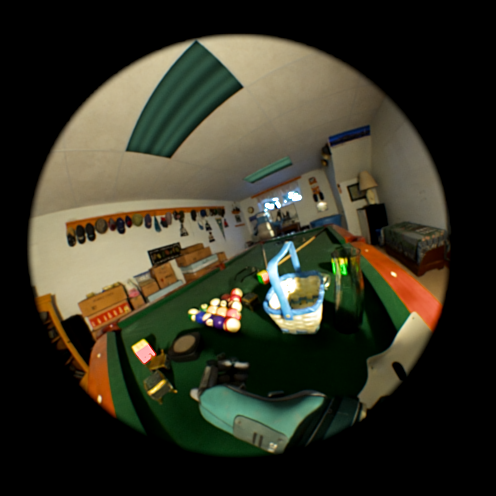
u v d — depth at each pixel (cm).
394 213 143.4
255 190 403.7
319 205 349.3
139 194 174.1
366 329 18.7
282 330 29.7
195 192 268.4
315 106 88.2
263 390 16.2
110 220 139.6
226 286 83.6
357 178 208.5
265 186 389.1
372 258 38.2
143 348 28.8
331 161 202.4
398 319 12.6
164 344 36.8
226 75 48.9
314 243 112.6
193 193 269.5
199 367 25.4
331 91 61.5
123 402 9.6
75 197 84.6
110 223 140.3
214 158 167.9
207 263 242.5
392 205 143.5
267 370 20.9
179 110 70.6
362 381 9.4
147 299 155.6
